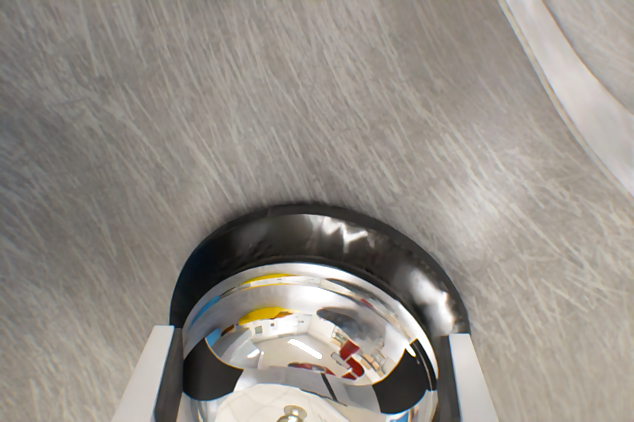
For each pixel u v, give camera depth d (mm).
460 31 248
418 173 269
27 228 301
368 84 259
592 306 279
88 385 327
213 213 287
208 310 271
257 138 273
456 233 276
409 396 261
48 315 316
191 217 289
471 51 250
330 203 278
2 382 334
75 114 279
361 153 269
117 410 237
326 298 259
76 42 268
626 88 247
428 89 257
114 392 327
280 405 256
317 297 259
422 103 259
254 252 278
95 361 322
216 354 260
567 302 280
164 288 303
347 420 255
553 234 270
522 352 290
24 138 286
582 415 297
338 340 253
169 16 260
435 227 276
